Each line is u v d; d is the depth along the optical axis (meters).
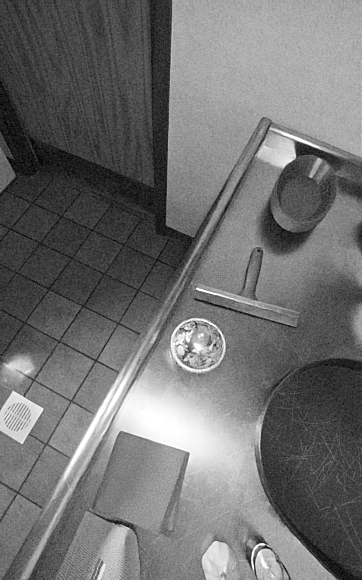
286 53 0.813
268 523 0.600
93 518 0.587
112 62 1.148
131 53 1.085
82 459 0.571
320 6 0.725
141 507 0.587
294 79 0.857
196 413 0.678
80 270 1.756
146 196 1.763
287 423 0.651
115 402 0.616
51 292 1.695
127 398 0.655
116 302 1.688
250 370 0.720
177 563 0.570
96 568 0.549
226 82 0.954
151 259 1.803
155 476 0.615
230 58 0.886
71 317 1.643
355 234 0.888
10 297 1.672
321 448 0.633
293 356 0.738
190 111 1.101
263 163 0.981
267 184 0.947
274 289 0.806
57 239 1.830
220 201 0.826
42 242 1.818
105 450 0.641
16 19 1.197
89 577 0.547
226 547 0.555
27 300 1.670
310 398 0.674
